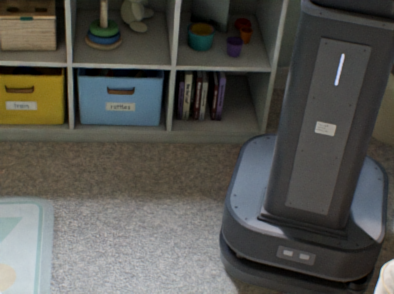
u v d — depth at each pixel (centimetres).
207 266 217.6
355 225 200.1
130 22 253.2
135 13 249.4
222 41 253.3
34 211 228.5
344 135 176.9
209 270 216.4
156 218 231.3
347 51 163.5
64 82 250.6
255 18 267.6
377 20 157.7
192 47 246.9
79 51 241.2
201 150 259.3
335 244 193.9
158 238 224.7
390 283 138.8
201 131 257.0
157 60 240.8
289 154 184.5
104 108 250.5
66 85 265.4
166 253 220.3
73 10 241.4
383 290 140.3
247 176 212.2
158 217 231.7
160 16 263.3
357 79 167.0
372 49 162.0
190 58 243.3
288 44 282.5
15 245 217.1
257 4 267.7
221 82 252.3
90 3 262.2
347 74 166.9
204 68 240.8
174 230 227.9
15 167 244.7
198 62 241.8
